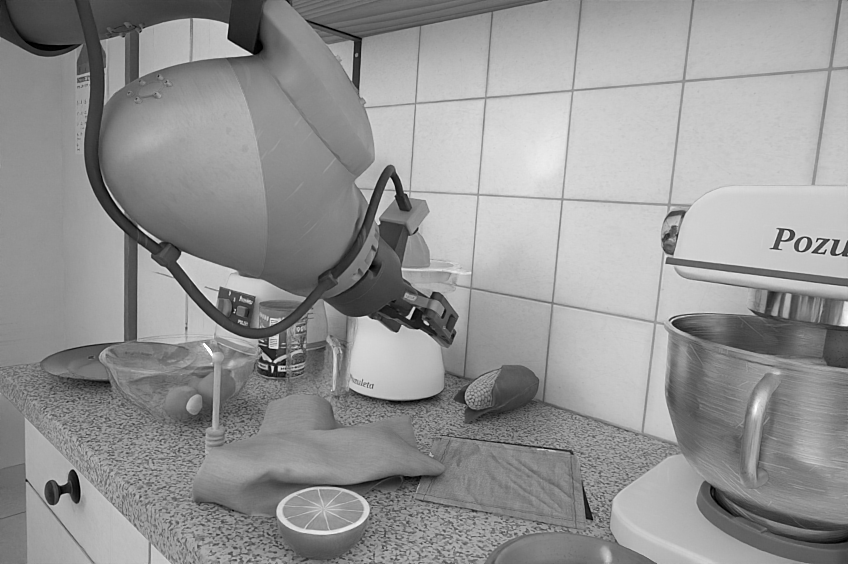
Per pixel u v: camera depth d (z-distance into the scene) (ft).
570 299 2.765
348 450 1.900
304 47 1.182
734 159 2.268
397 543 1.628
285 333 2.941
